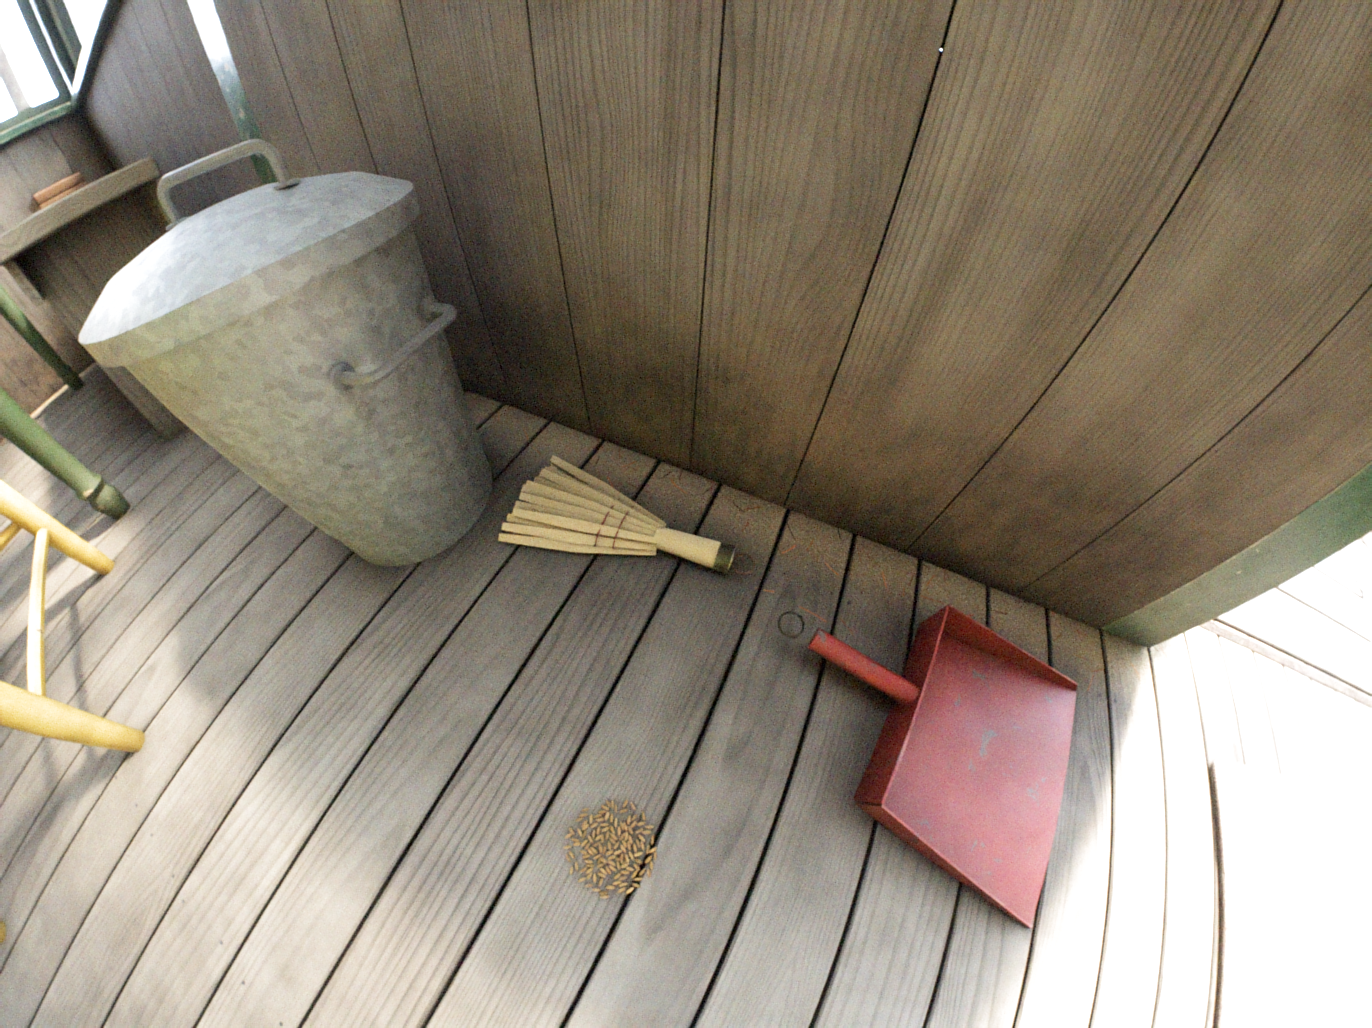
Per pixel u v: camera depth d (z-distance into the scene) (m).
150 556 0.386
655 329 0.376
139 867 0.175
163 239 0.154
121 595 0.341
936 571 0.441
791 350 0.332
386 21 0.216
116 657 0.292
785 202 0.246
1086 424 0.251
